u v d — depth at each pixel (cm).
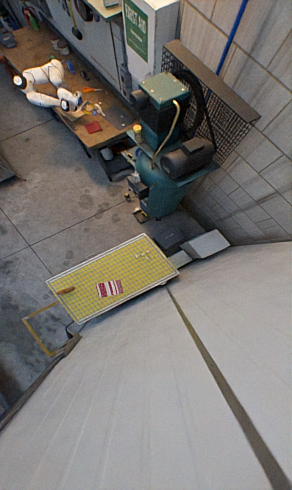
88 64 176.0
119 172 258.2
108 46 132.8
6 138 267.6
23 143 266.1
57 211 250.1
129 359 72.6
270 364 40.9
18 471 45.7
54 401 68.9
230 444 30.2
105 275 150.8
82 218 248.4
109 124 171.6
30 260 240.2
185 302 104.2
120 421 45.5
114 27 116.3
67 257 240.5
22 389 217.0
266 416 31.6
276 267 90.5
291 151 81.9
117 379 63.4
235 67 76.3
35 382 95.6
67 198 252.9
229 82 82.6
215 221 197.7
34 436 55.4
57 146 265.0
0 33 175.6
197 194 187.1
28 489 39.7
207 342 59.3
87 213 249.4
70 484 36.4
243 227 160.0
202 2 69.8
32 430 58.7
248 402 35.3
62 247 242.5
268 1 56.1
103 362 80.9
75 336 132.9
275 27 58.8
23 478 43.0
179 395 44.4
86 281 150.2
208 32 75.3
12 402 215.0
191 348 60.3
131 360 71.1
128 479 32.4
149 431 39.2
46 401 72.0
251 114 68.7
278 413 31.2
